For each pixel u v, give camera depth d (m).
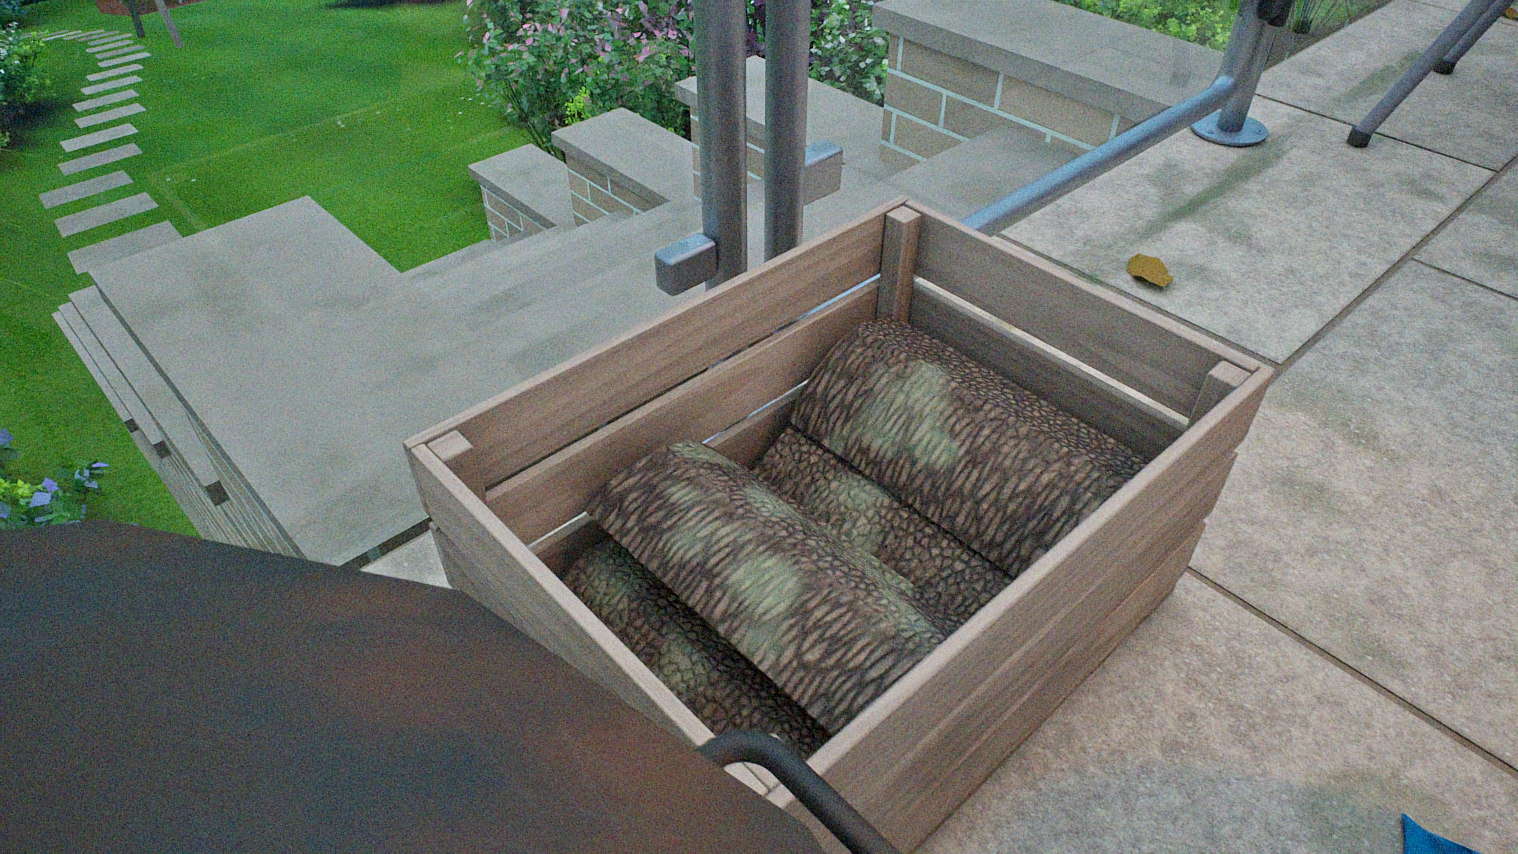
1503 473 0.850
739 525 0.621
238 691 0.217
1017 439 0.674
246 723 0.210
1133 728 0.664
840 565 0.606
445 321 1.061
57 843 0.182
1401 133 1.348
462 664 0.251
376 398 0.965
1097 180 1.245
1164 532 0.617
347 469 0.891
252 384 0.981
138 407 1.983
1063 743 0.655
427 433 0.560
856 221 0.738
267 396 0.967
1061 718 0.669
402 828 0.194
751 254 1.421
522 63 3.983
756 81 2.373
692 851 0.212
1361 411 0.911
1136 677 0.694
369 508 0.855
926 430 0.700
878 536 0.703
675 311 0.650
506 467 0.612
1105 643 0.664
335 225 1.212
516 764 0.221
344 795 0.199
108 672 0.220
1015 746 0.643
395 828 0.194
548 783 0.219
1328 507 0.819
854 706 0.532
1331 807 0.622
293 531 0.835
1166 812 0.620
